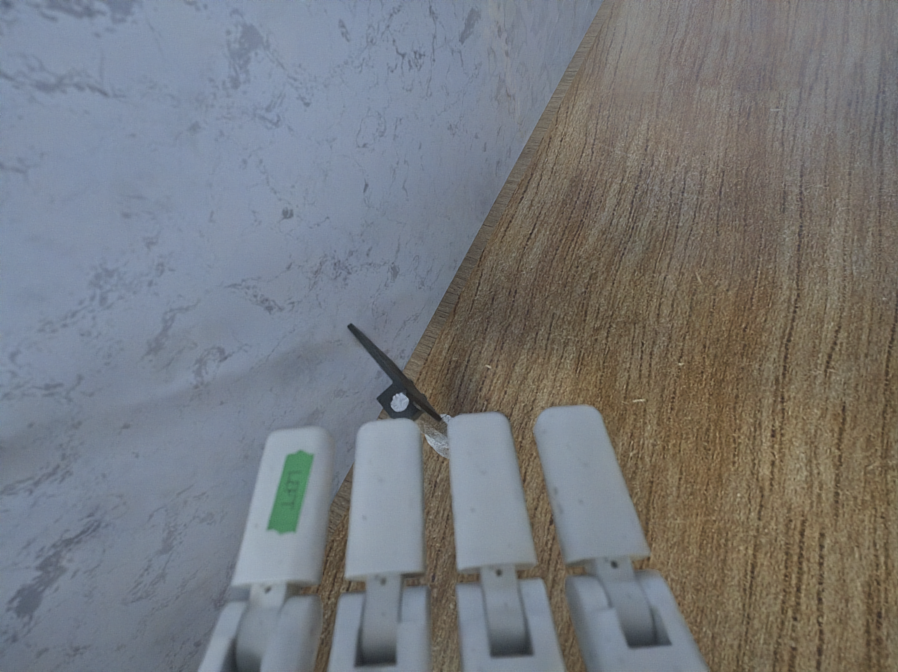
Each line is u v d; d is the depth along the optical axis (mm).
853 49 268
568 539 66
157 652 152
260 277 136
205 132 105
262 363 150
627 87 311
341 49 134
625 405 210
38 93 76
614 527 65
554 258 261
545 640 55
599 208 269
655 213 255
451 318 263
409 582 201
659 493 189
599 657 54
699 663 52
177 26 92
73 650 121
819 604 158
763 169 248
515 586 62
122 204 94
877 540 161
